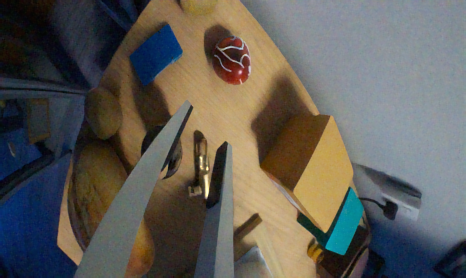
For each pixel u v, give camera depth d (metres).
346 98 0.231
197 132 0.208
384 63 0.129
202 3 0.155
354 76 0.186
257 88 0.231
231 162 0.084
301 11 0.174
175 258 0.218
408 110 0.131
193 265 0.231
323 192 0.194
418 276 0.412
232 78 0.172
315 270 0.376
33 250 0.473
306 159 0.179
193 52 0.191
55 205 0.659
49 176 0.625
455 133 0.059
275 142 0.251
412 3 0.054
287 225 0.294
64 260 0.689
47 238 0.600
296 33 0.212
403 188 0.222
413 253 0.341
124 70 0.161
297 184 0.172
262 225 0.251
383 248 0.679
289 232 0.300
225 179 0.074
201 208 0.224
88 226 0.100
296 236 0.311
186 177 0.210
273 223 0.279
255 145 0.242
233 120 0.224
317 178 0.185
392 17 0.084
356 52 0.156
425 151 0.130
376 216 0.461
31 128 0.311
